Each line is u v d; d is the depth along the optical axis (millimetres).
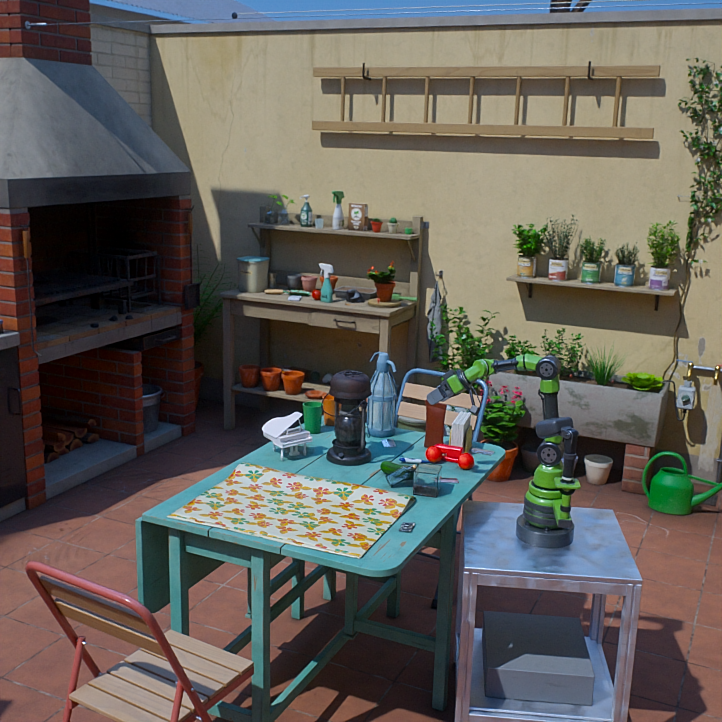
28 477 4399
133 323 4981
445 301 5440
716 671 3238
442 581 2865
